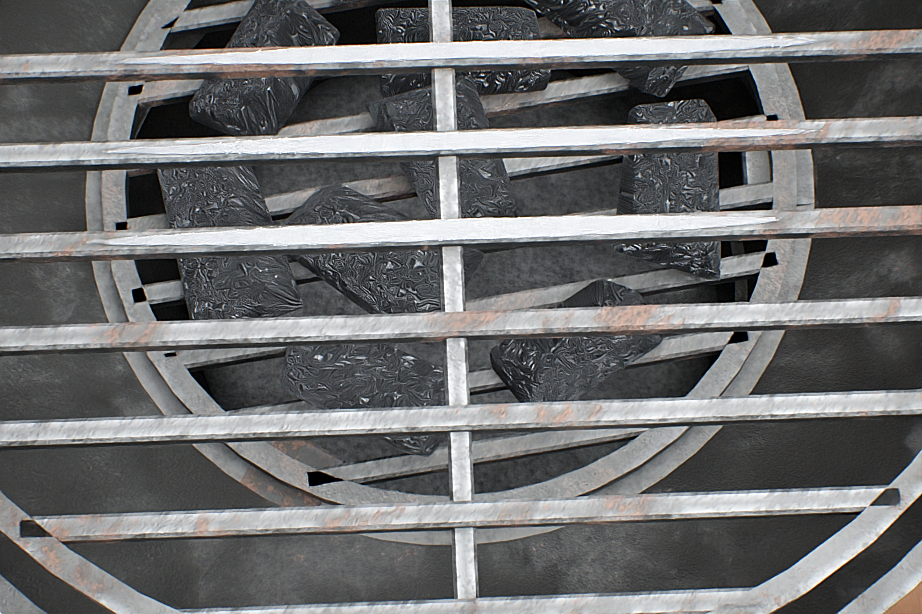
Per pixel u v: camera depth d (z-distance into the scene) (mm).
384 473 679
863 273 678
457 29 694
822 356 675
